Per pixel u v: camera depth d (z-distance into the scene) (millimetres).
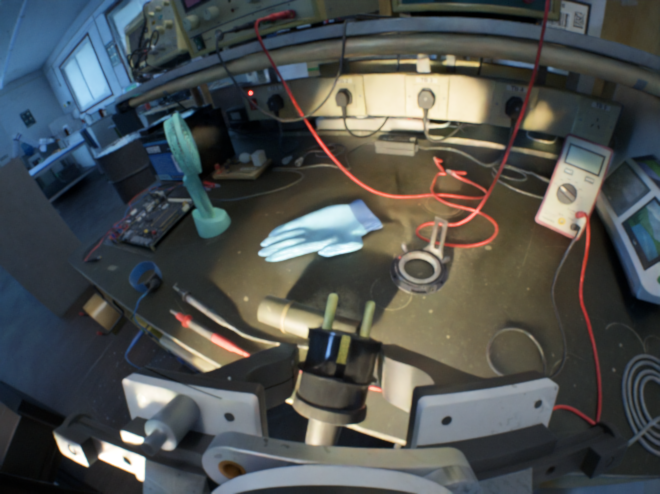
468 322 260
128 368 1058
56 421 555
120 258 458
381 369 114
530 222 351
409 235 374
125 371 1046
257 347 283
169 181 697
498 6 191
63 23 2437
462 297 284
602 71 169
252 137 809
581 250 290
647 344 170
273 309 274
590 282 251
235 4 286
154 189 680
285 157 616
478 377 80
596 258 274
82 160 4722
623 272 244
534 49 199
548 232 328
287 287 340
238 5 287
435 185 459
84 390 970
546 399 51
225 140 686
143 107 3080
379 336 270
